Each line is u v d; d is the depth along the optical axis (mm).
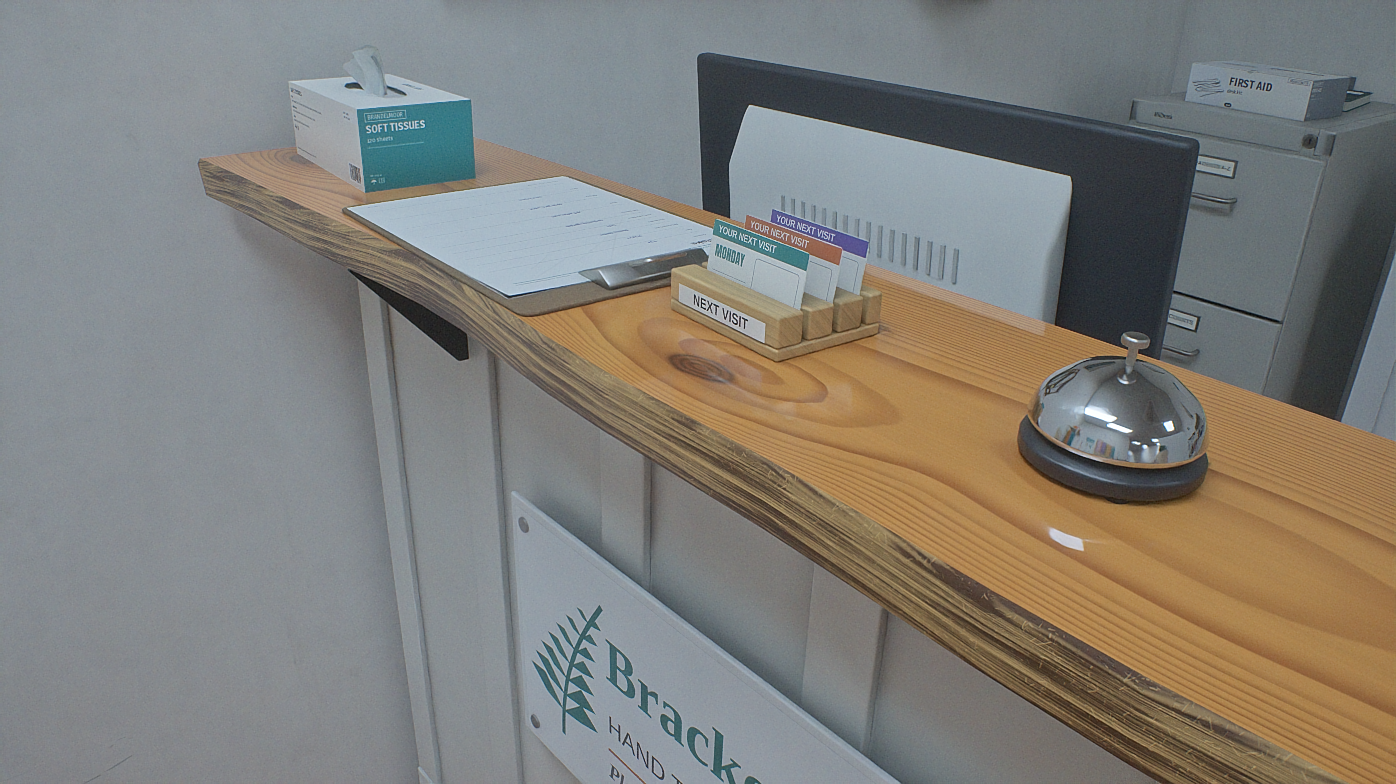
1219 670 337
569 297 652
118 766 1242
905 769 673
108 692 1200
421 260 729
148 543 1173
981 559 396
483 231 784
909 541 407
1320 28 2172
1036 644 364
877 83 873
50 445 1062
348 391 1280
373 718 1491
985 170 800
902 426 502
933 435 493
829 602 674
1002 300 802
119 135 1005
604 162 1419
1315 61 2199
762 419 504
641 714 881
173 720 1272
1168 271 713
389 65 1167
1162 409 431
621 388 542
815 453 473
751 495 482
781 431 493
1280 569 393
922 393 538
